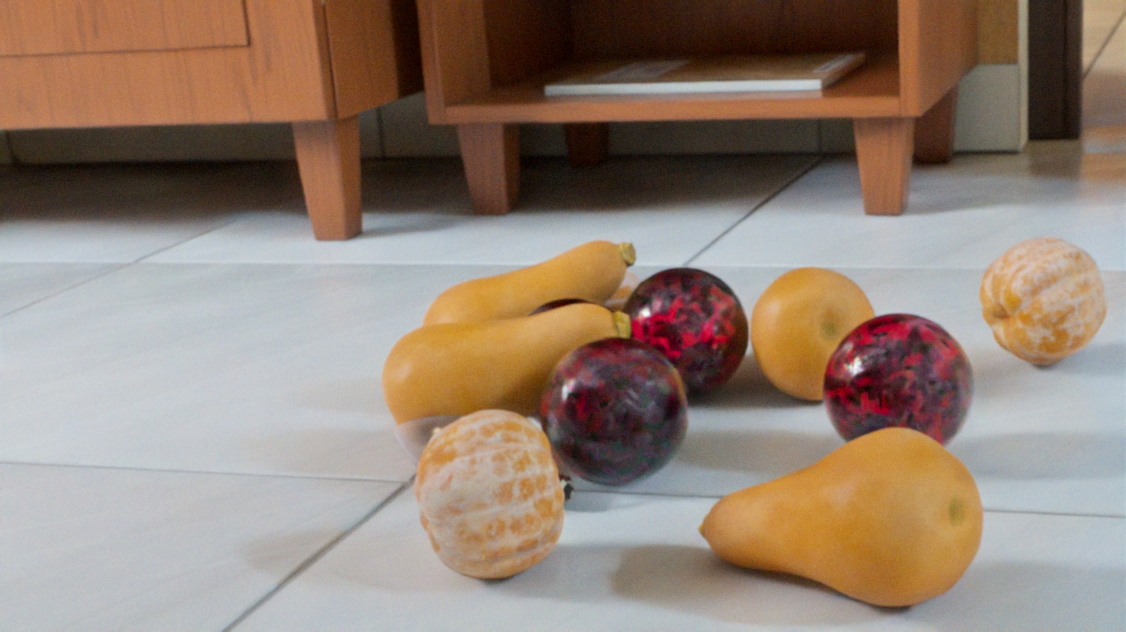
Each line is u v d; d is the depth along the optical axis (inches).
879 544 25.15
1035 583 27.14
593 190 61.10
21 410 39.61
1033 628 25.63
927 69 52.32
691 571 28.42
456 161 68.92
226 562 30.00
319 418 37.59
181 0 52.16
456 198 61.27
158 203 64.25
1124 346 39.08
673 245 51.81
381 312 46.21
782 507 26.73
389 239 55.23
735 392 37.54
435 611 27.51
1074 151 62.85
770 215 55.13
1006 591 26.93
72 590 29.21
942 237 50.69
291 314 46.63
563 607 27.37
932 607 26.54
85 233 59.57
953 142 62.50
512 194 57.90
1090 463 32.07
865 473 25.38
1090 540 28.63
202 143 72.76
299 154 54.53
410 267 51.17
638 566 28.75
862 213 54.59
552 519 27.68
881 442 25.74
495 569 27.84
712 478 32.53
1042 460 32.37
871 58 60.98
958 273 46.43
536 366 32.93
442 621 27.14
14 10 53.93
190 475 34.51
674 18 64.90
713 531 27.94
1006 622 25.88
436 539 27.68
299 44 51.63
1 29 54.30
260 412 38.28
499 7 59.62
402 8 56.37
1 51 54.57
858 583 25.67
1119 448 32.74
